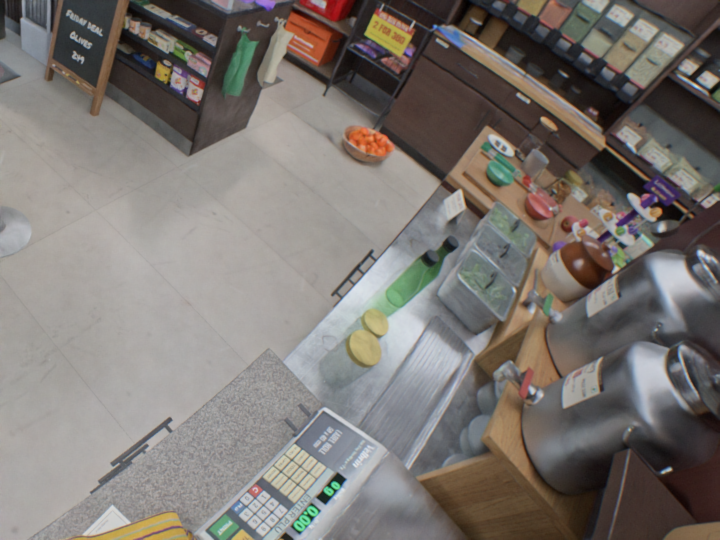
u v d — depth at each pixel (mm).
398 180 2519
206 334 1871
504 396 545
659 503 260
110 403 1697
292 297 1985
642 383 328
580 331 515
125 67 2543
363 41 2767
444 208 1169
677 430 286
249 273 2056
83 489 1512
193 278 2033
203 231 2194
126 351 1823
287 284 2026
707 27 1002
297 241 2180
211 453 734
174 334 1870
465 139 2233
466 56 1982
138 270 2051
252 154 2557
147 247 2127
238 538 593
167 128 2529
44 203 2271
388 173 2551
